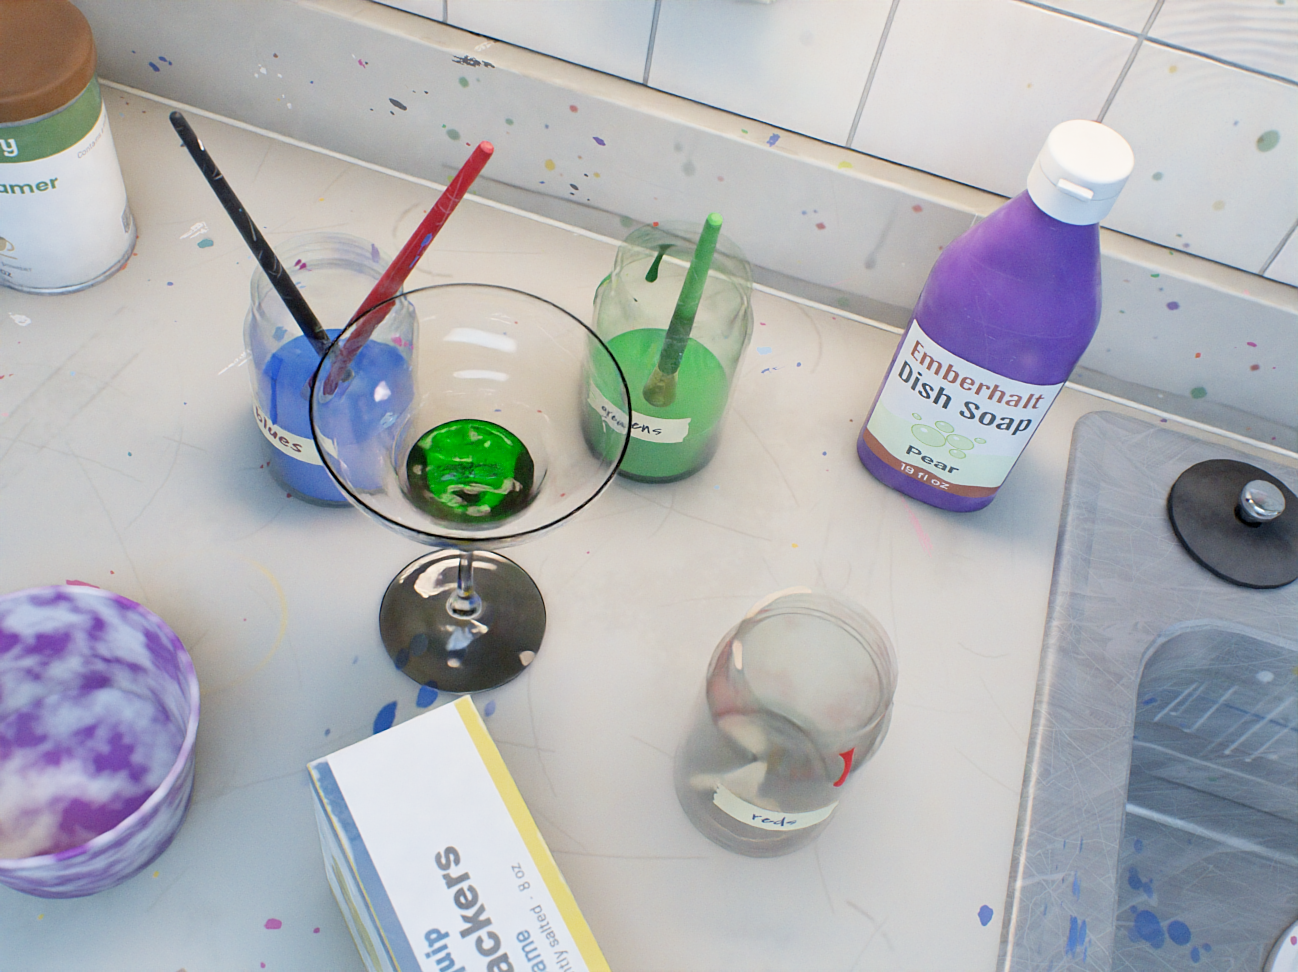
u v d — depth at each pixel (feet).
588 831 1.977
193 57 2.530
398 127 2.527
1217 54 2.025
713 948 1.912
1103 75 2.105
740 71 2.280
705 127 2.337
